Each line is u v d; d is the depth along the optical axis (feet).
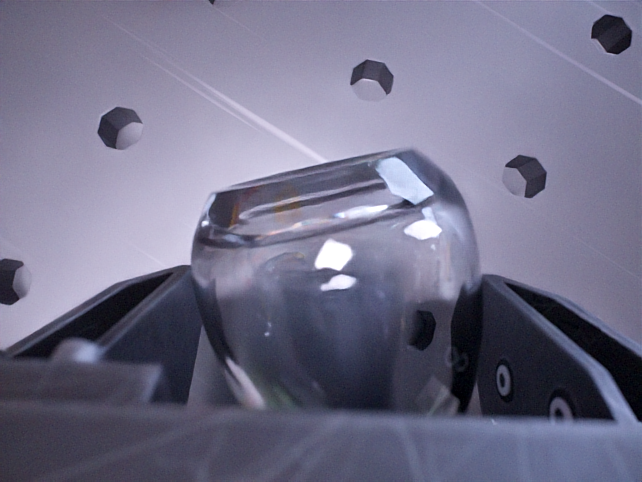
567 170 0.417
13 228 0.400
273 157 0.412
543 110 0.423
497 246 0.408
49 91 0.415
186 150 0.411
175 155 0.411
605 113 0.424
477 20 0.432
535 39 0.431
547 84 0.426
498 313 0.269
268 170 0.411
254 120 0.416
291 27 0.427
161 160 0.410
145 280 0.275
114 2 0.426
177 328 0.272
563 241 0.409
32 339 0.229
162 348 0.248
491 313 0.281
